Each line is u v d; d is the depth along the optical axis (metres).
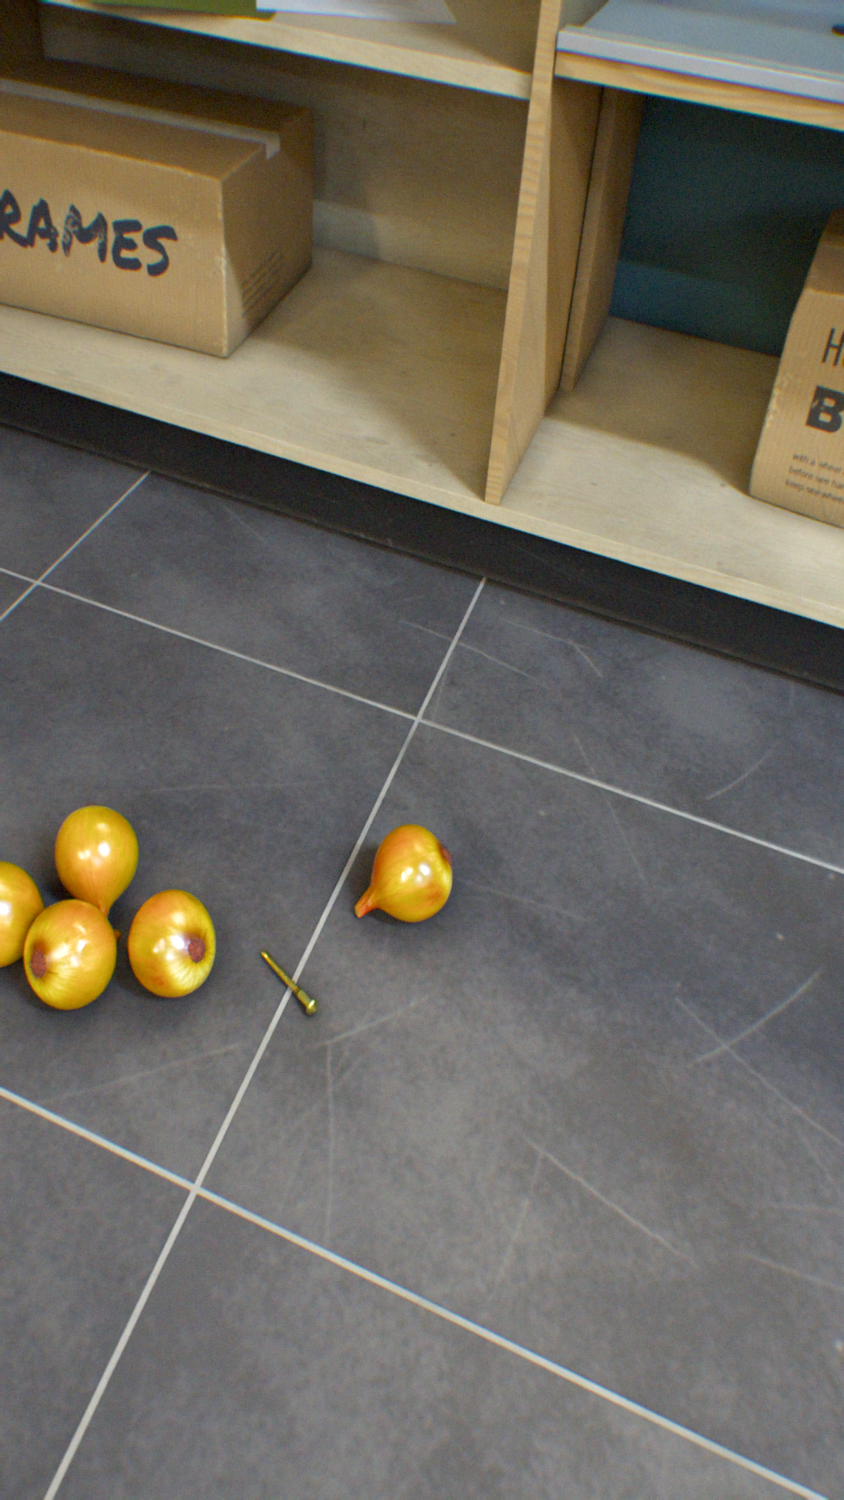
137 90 1.477
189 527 1.322
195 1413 0.645
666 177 1.467
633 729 1.122
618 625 1.250
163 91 1.484
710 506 1.208
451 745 1.082
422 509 1.280
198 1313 0.685
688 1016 0.875
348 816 1.002
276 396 1.312
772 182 1.422
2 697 1.078
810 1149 0.800
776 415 1.166
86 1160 0.750
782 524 1.192
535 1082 0.821
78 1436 0.633
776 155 1.405
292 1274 0.707
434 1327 0.691
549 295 1.174
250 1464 0.629
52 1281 0.691
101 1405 0.644
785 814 1.050
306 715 1.096
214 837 0.970
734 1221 0.757
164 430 1.365
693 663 1.210
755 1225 0.756
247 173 1.313
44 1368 0.656
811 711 1.166
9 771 1.007
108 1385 0.652
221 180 1.253
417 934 0.912
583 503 1.190
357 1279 0.708
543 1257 0.728
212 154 1.305
